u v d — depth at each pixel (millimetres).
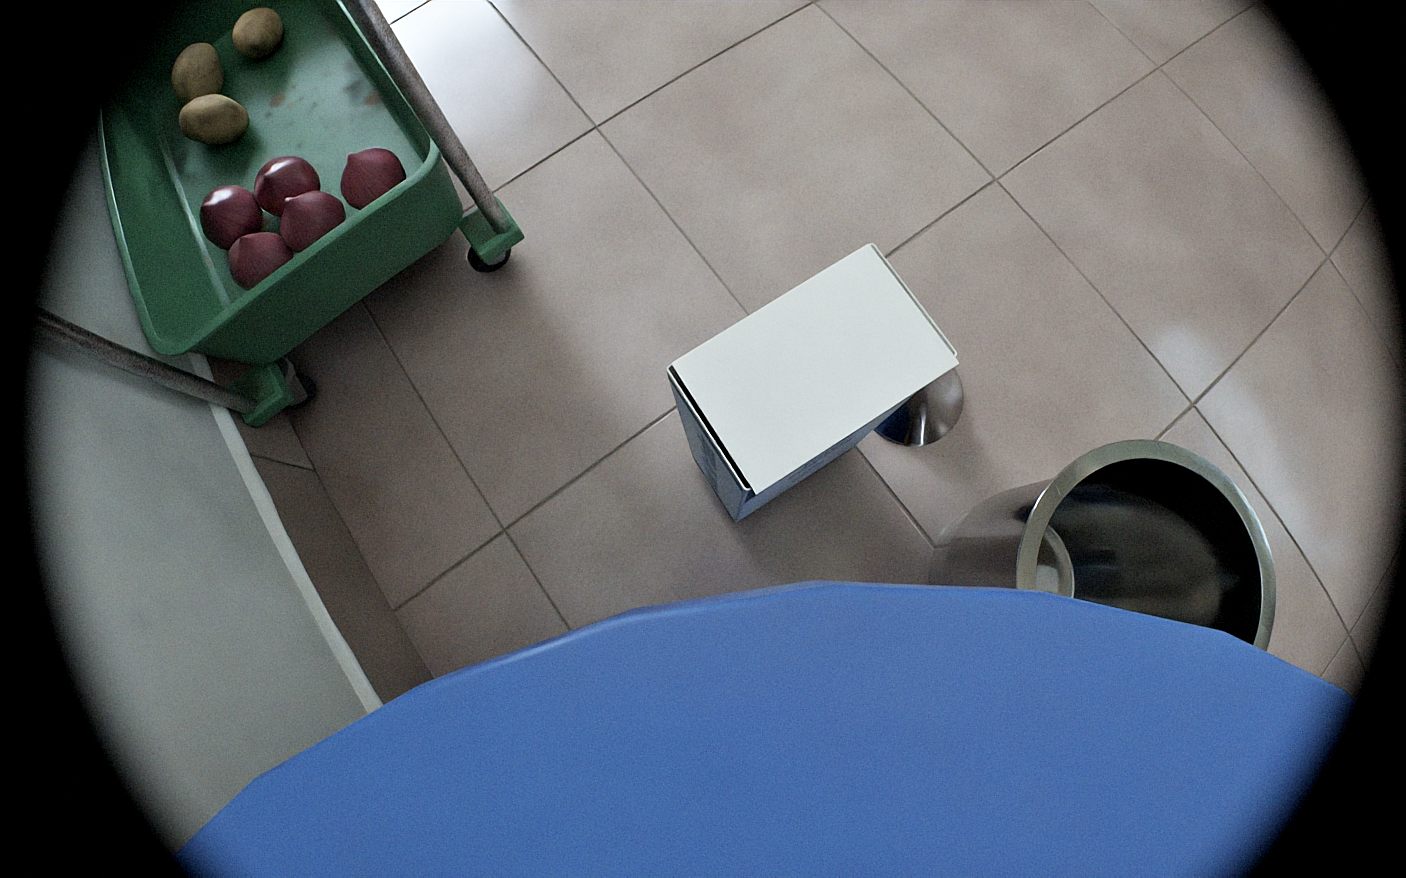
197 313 464
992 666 90
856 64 657
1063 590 531
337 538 523
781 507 552
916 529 546
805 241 609
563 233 614
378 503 557
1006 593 93
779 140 635
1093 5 681
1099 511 473
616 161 632
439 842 85
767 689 90
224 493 422
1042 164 628
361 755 88
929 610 92
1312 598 524
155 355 433
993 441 563
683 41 666
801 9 678
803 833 85
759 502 454
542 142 639
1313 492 547
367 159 485
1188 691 88
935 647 91
